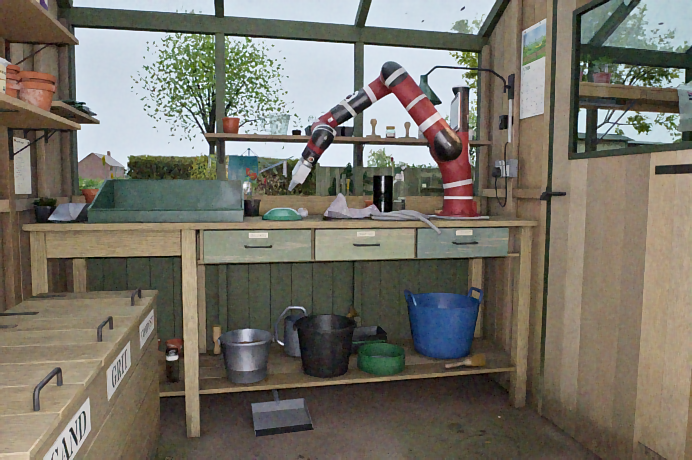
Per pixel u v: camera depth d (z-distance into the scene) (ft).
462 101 7.435
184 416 7.116
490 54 8.746
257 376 6.781
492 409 7.405
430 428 6.807
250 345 6.598
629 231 5.505
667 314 5.006
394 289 8.990
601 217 5.941
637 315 5.398
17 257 5.724
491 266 8.816
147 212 6.193
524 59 7.673
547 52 6.945
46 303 5.164
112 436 3.836
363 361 7.202
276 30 8.121
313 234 6.623
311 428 6.782
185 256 6.304
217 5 7.700
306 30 8.218
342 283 8.786
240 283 8.426
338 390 8.107
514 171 7.738
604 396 5.904
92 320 4.513
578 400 6.371
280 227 6.431
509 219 7.350
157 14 7.736
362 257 6.710
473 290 8.819
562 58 6.621
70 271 7.654
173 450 6.171
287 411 7.294
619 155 5.639
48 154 6.970
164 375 6.835
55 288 7.189
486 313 9.011
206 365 7.407
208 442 6.383
